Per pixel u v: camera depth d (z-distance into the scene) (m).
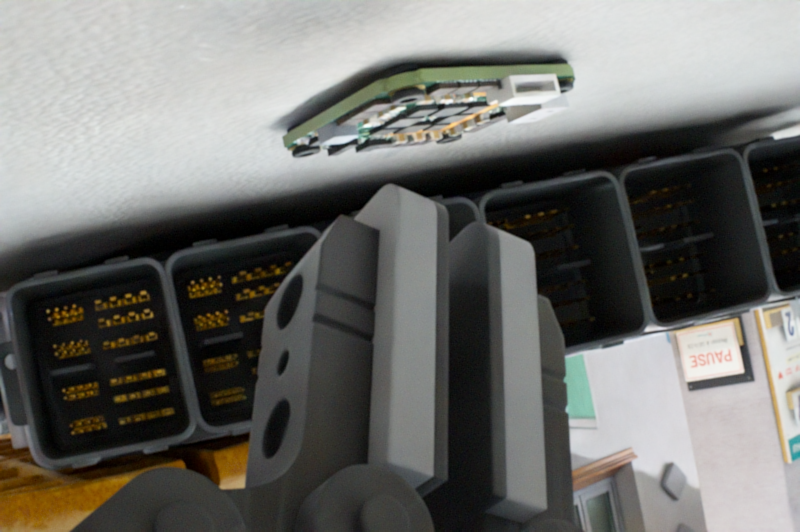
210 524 0.086
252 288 0.233
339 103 0.139
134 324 0.227
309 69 0.125
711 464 4.540
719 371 4.417
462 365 0.122
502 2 0.114
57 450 0.214
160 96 0.121
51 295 0.218
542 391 0.124
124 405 0.225
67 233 0.200
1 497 0.208
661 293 0.254
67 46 0.096
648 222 0.256
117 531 0.083
